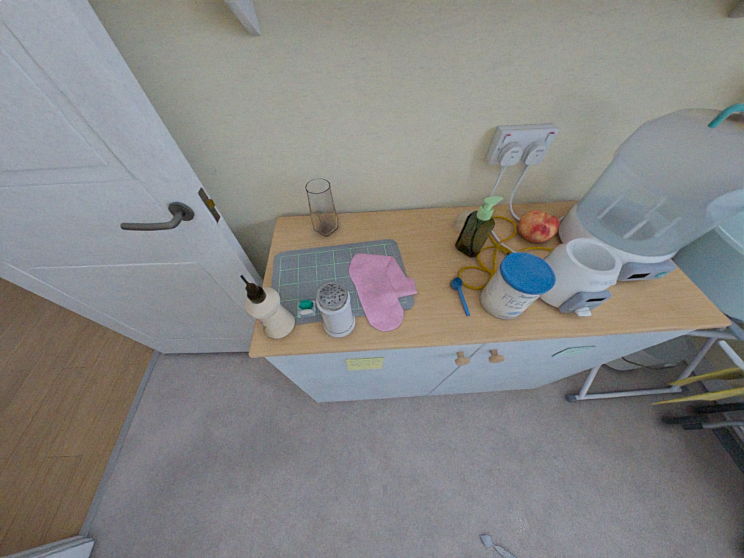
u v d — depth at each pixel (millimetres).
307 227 765
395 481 1082
